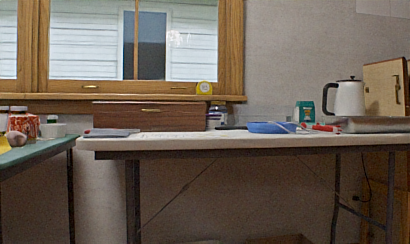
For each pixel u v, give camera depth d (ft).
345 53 5.847
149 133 3.651
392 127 3.869
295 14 5.593
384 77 5.213
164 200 5.148
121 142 3.021
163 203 5.145
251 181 5.486
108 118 3.712
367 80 5.655
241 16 5.305
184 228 5.236
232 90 5.321
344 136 3.586
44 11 4.729
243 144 3.305
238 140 3.292
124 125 3.758
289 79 5.598
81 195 4.841
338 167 5.385
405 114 4.830
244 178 5.455
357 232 6.019
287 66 5.583
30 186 4.660
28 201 4.657
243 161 5.443
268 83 5.509
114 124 3.730
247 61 5.411
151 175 5.089
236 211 5.438
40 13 4.716
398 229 5.118
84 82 4.904
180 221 5.218
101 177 4.907
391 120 3.844
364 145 3.773
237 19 5.307
